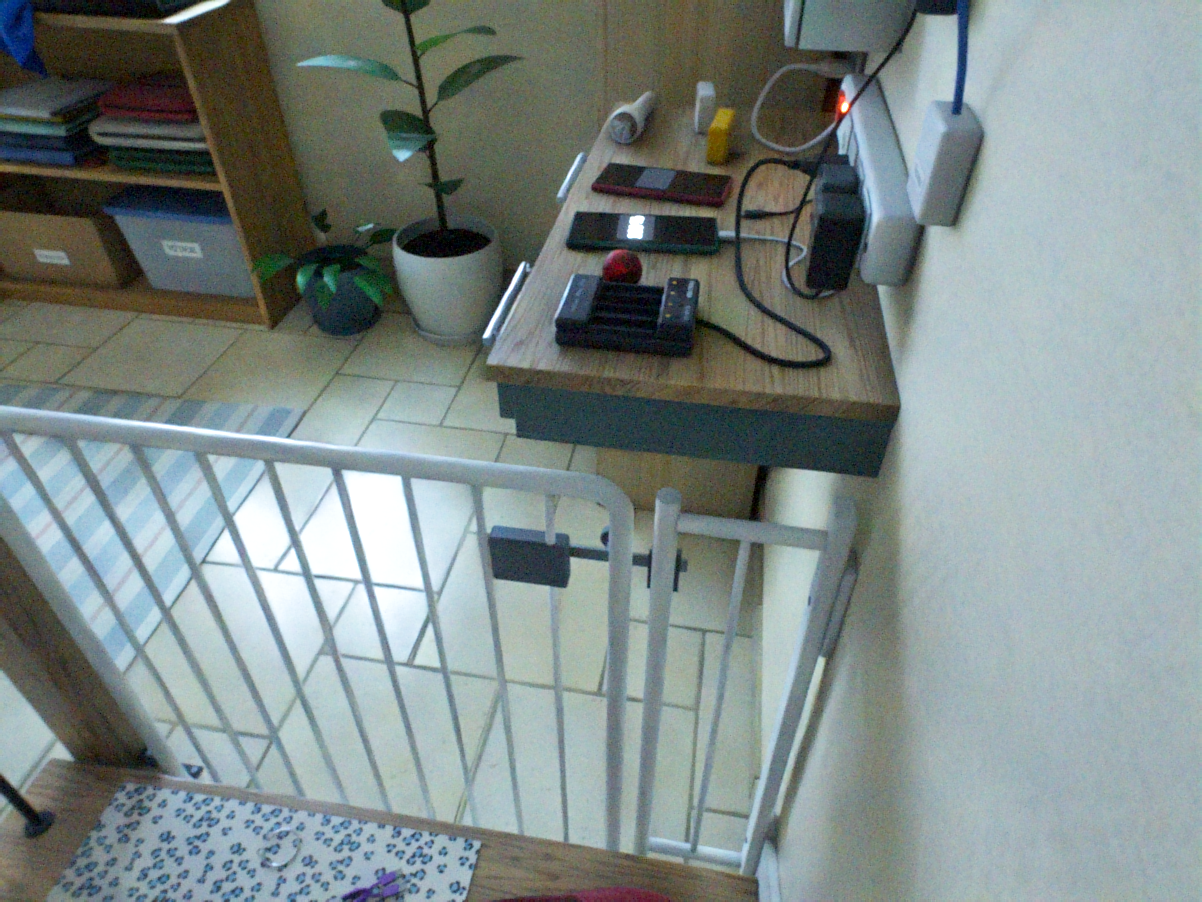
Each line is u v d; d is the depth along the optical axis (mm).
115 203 2209
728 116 956
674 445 654
